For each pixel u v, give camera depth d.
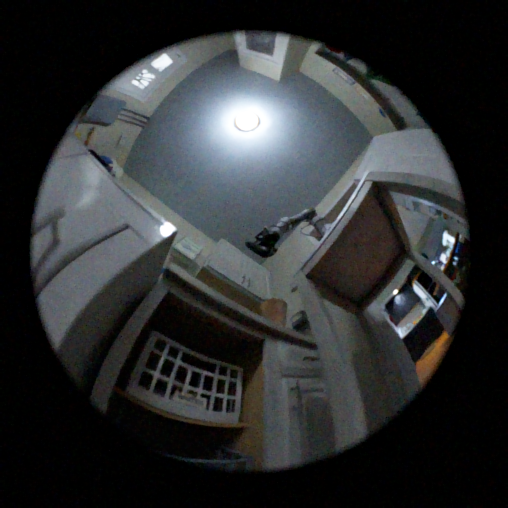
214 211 1.792
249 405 0.250
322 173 1.483
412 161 0.309
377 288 0.392
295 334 0.503
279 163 1.477
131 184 1.403
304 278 0.334
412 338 0.894
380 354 0.221
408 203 0.716
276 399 0.232
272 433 0.112
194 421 0.128
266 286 1.348
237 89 0.924
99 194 0.161
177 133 1.247
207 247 1.747
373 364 0.269
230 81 0.825
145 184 1.573
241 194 1.682
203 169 1.529
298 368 0.363
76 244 0.081
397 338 0.242
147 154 1.344
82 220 0.102
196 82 0.768
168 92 0.776
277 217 1.804
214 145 1.378
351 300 0.438
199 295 0.385
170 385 0.191
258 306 1.161
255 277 1.328
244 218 1.827
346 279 0.388
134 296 0.245
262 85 0.873
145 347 0.231
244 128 1.237
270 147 1.383
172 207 1.762
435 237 1.250
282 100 1.007
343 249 0.339
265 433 0.114
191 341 0.551
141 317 0.219
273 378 0.299
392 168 0.559
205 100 1.005
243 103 1.065
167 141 1.290
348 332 0.507
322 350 0.170
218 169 1.533
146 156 1.358
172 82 0.604
